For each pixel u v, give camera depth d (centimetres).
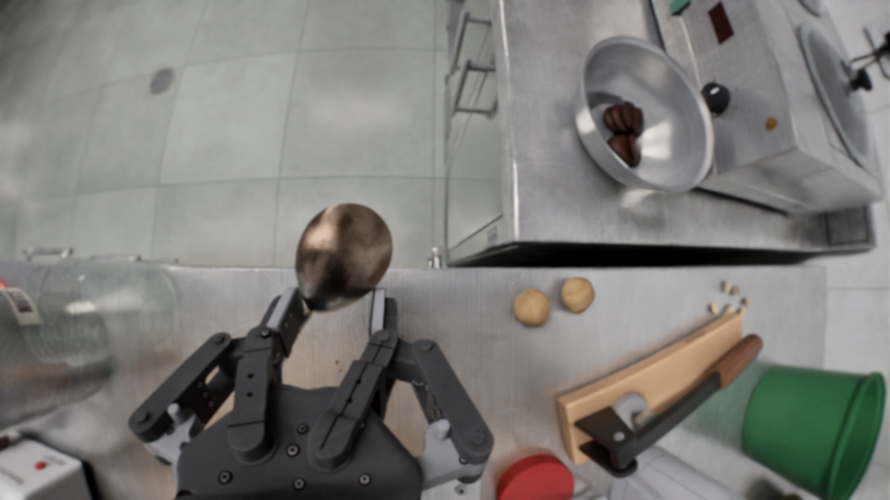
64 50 100.2
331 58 117.1
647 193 30.6
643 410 25.6
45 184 96.6
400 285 27.3
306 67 115.7
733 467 30.2
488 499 26.7
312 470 8.1
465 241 62.6
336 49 117.6
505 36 30.2
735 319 28.5
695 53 26.4
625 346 29.2
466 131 62.0
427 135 119.0
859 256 29.5
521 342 28.0
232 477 7.3
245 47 113.4
